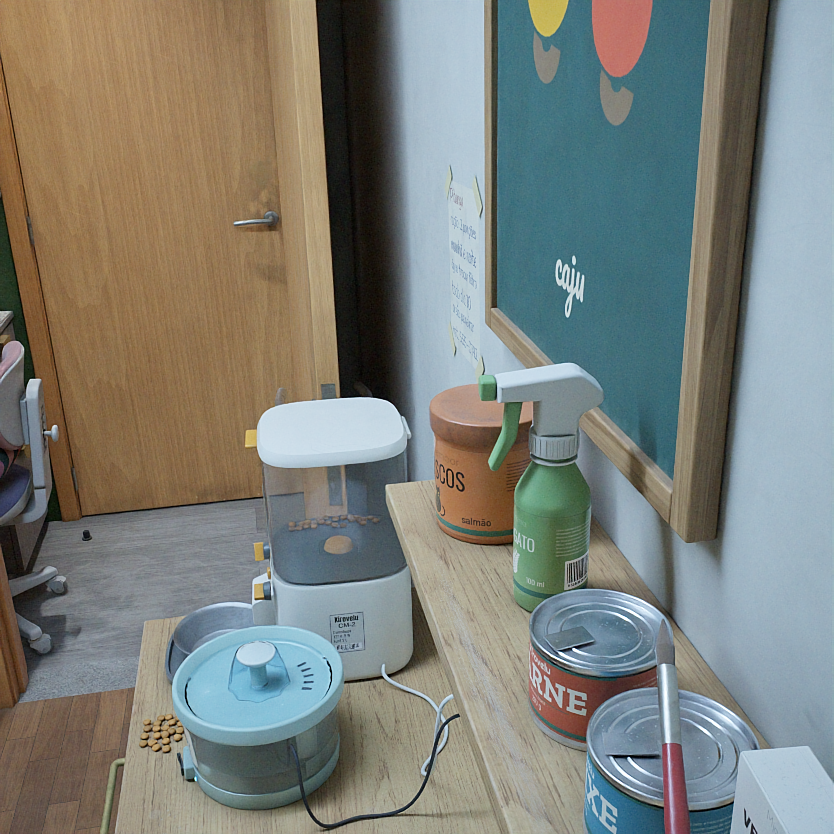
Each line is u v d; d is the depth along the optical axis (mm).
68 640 2727
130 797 1068
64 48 2879
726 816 396
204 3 2906
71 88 2922
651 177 543
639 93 548
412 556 682
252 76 3006
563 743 497
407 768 1098
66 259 3100
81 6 2848
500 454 581
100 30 2880
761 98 446
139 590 2965
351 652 1227
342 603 1198
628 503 661
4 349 2637
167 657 1283
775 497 468
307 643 1147
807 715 457
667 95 513
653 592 631
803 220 422
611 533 699
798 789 330
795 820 317
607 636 505
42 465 2582
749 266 471
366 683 1245
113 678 2558
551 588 597
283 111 1636
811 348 425
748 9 429
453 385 1218
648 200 550
